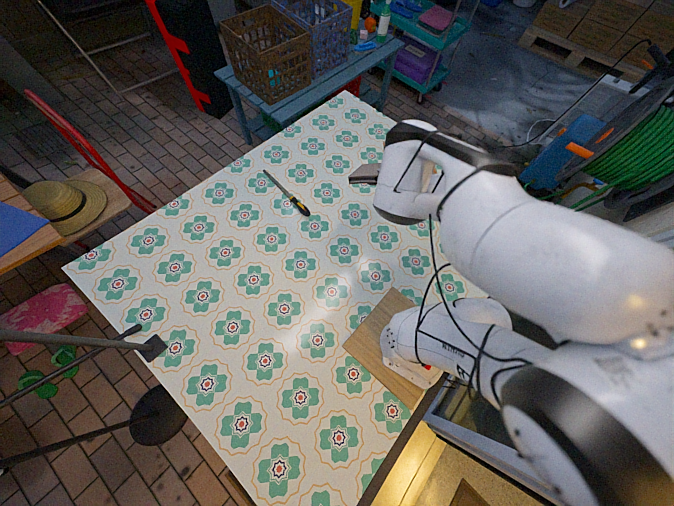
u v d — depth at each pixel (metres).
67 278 1.567
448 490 1.280
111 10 2.001
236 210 1.019
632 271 0.175
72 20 1.903
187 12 1.643
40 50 2.266
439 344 0.441
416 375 0.782
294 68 1.467
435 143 0.357
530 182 2.017
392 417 0.762
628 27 2.608
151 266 0.898
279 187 1.069
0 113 1.974
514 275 0.222
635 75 2.687
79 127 2.051
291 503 0.669
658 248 0.181
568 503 0.187
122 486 1.206
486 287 0.259
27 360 1.384
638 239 0.188
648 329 0.184
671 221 0.915
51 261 1.603
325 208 1.055
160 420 1.263
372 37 1.909
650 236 0.959
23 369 1.367
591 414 0.174
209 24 1.791
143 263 0.901
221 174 1.087
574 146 1.015
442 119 2.442
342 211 1.055
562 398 0.185
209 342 0.810
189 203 1.016
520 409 0.201
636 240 0.187
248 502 1.203
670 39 2.511
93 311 1.499
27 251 0.873
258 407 0.748
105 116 2.121
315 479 0.691
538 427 0.189
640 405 0.172
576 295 0.187
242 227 0.989
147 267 0.896
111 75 2.320
